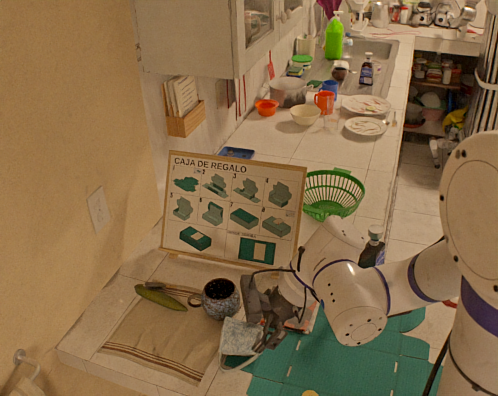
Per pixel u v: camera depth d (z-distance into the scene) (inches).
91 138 45.83
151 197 59.42
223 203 53.63
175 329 46.49
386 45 128.92
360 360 42.19
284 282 38.86
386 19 140.59
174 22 48.02
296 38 115.52
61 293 44.80
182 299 49.98
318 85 100.34
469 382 15.71
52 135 40.36
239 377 41.47
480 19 143.48
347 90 98.11
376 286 33.41
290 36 109.90
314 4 128.88
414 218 119.03
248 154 76.03
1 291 36.95
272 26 57.43
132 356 43.71
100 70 45.28
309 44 111.93
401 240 111.96
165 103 58.51
